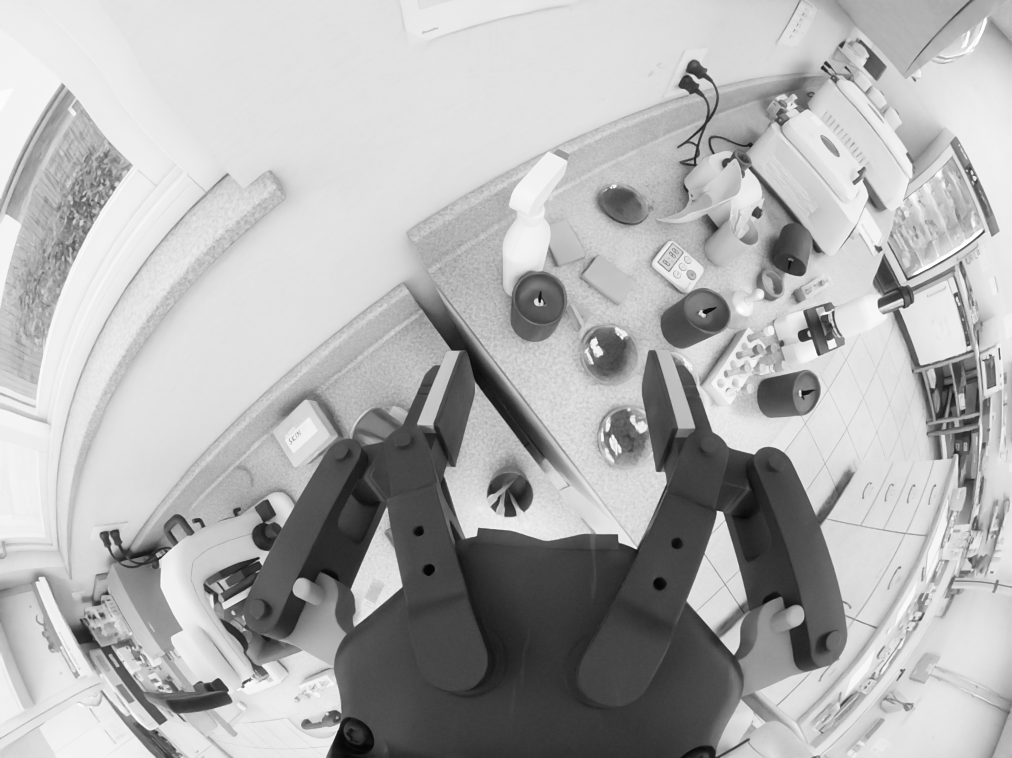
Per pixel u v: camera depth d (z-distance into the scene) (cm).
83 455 19.5
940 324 105.3
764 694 68.5
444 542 6.3
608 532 133.5
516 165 48.0
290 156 23.8
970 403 95.3
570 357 53.7
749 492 7.2
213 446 51.9
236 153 19.4
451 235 50.9
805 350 50.9
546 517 61.3
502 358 53.5
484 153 41.3
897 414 145.2
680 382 9.7
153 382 29.8
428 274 57.1
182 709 9.0
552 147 48.8
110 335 20.6
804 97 72.0
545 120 41.6
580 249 55.2
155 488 44.6
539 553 6.6
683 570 5.3
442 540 6.4
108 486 30.2
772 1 22.3
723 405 53.0
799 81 65.2
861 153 54.7
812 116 45.2
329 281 43.6
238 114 16.5
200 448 49.8
